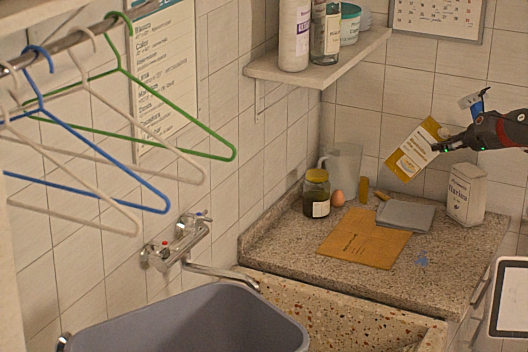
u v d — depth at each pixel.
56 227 1.702
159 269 1.999
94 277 1.856
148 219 2.005
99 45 1.711
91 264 1.836
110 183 1.838
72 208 1.736
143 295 2.055
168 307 1.586
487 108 2.585
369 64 2.695
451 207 2.650
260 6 2.296
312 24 2.257
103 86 1.747
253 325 1.624
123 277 1.960
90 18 1.669
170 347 1.616
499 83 2.540
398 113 2.715
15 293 1.092
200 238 2.105
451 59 2.576
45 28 1.559
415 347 2.217
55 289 1.740
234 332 1.664
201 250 2.274
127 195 1.907
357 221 2.637
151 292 2.085
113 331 1.526
